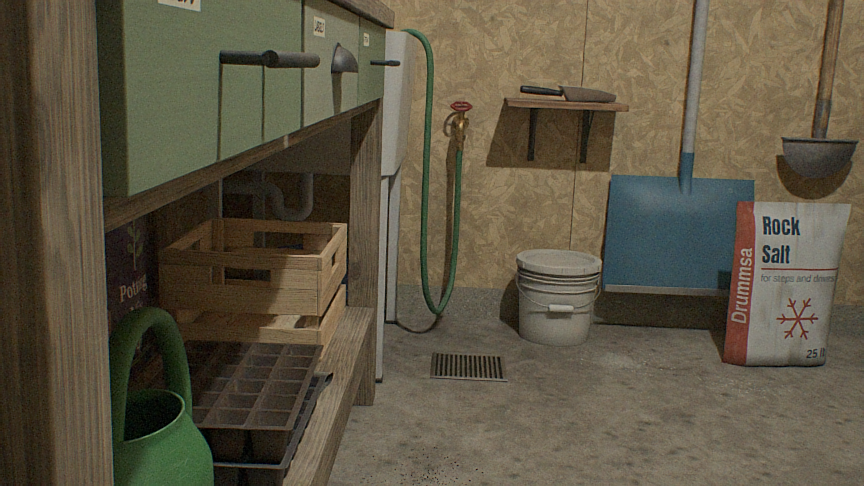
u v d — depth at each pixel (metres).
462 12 2.560
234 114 0.624
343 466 1.705
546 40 2.570
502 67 2.589
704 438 1.906
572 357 2.408
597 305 2.730
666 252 2.564
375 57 1.627
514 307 2.739
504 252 2.704
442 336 2.546
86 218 0.400
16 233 0.358
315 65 0.711
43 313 0.365
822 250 2.350
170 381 0.962
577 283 2.447
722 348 2.542
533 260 2.538
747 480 1.716
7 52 0.343
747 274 2.342
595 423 1.963
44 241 0.361
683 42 2.560
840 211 2.362
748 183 2.605
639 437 1.898
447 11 2.561
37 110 0.349
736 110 2.595
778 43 2.552
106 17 0.413
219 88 0.582
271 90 0.743
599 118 2.612
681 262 2.568
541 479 1.685
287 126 0.820
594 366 2.342
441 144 2.641
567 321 2.478
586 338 2.545
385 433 1.864
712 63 2.569
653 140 2.620
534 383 2.197
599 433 1.910
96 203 0.410
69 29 0.374
